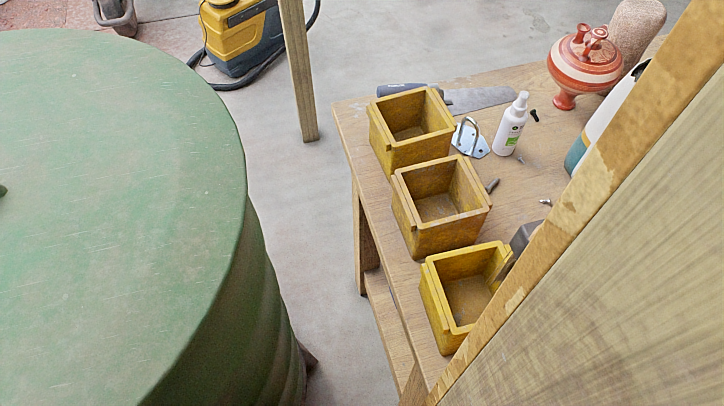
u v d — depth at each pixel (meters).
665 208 0.136
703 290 0.130
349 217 1.847
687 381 0.144
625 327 0.167
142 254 0.414
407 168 0.740
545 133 0.928
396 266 0.768
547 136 0.924
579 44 0.852
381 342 1.575
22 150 0.475
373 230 0.812
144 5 2.606
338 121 0.946
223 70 2.239
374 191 0.851
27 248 0.415
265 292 0.615
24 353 0.366
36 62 0.553
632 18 0.851
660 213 0.139
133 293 0.395
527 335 0.249
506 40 2.446
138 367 0.369
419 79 2.283
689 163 0.125
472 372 0.364
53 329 0.377
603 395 0.191
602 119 0.740
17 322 0.379
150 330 0.383
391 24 2.519
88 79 0.537
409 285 0.750
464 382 0.393
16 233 0.422
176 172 0.465
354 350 1.560
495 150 0.892
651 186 0.140
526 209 0.830
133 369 0.368
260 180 1.946
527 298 0.240
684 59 0.121
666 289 0.144
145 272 0.405
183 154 0.478
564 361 0.217
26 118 0.500
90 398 0.355
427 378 0.671
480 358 0.336
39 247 0.415
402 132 0.914
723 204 0.118
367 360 1.542
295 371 1.030
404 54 2.385
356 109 0.964
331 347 1.565
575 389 0.213
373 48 2.410
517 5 2.612
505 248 0.662
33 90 0.525
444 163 0.752
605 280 0.172
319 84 2.263
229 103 2.191
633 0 0.869
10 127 0.493
